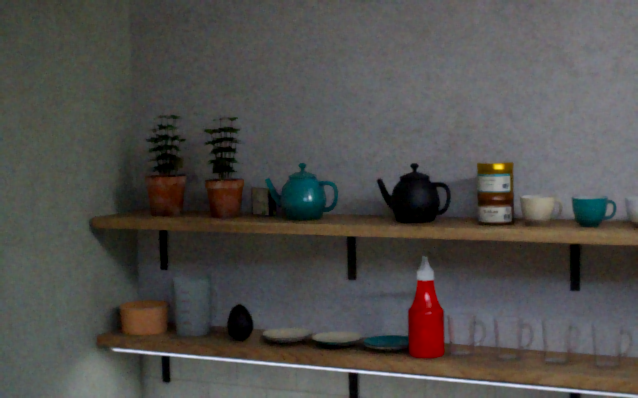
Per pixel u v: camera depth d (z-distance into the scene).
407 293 3.348
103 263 3.608
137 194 3.742
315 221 3.249
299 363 3.252
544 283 3.166
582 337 3.130
